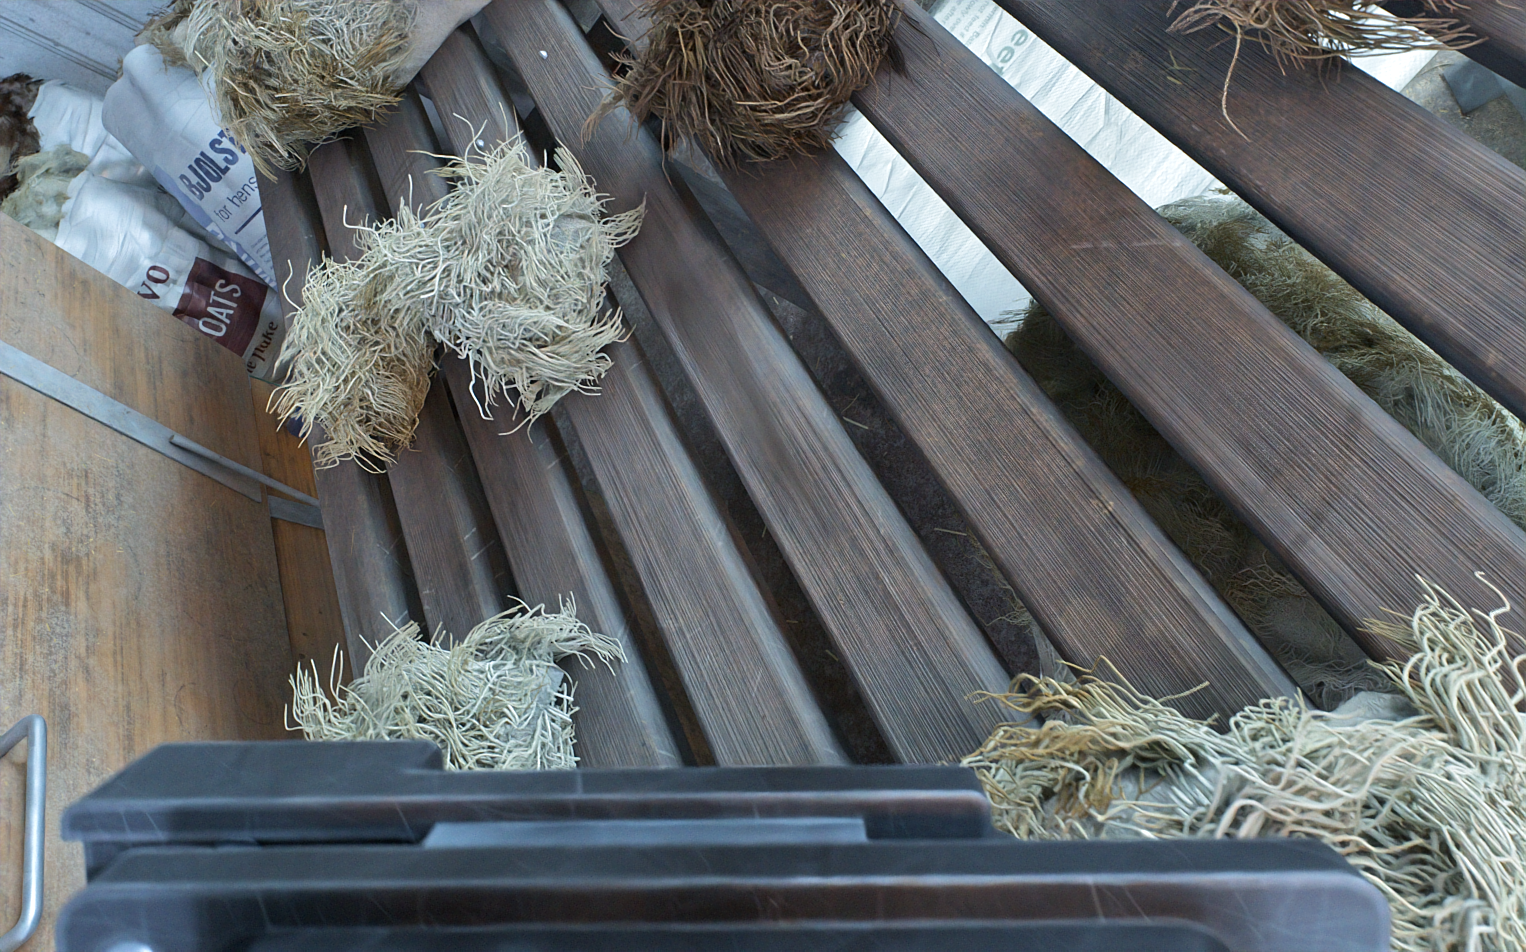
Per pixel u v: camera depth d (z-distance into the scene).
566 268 0.454
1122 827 0.210
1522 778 0.184
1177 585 0.283
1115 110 1.095
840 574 0.357
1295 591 0.618
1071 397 0.755
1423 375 0.613
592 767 0.409
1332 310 0.689
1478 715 0.199
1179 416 0.295
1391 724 0.208
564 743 0.421
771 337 0.413
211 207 1.957
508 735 0.398
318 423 0.645
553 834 0.108
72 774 0.769
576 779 0.114
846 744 0.353
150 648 0.904
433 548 0.524
